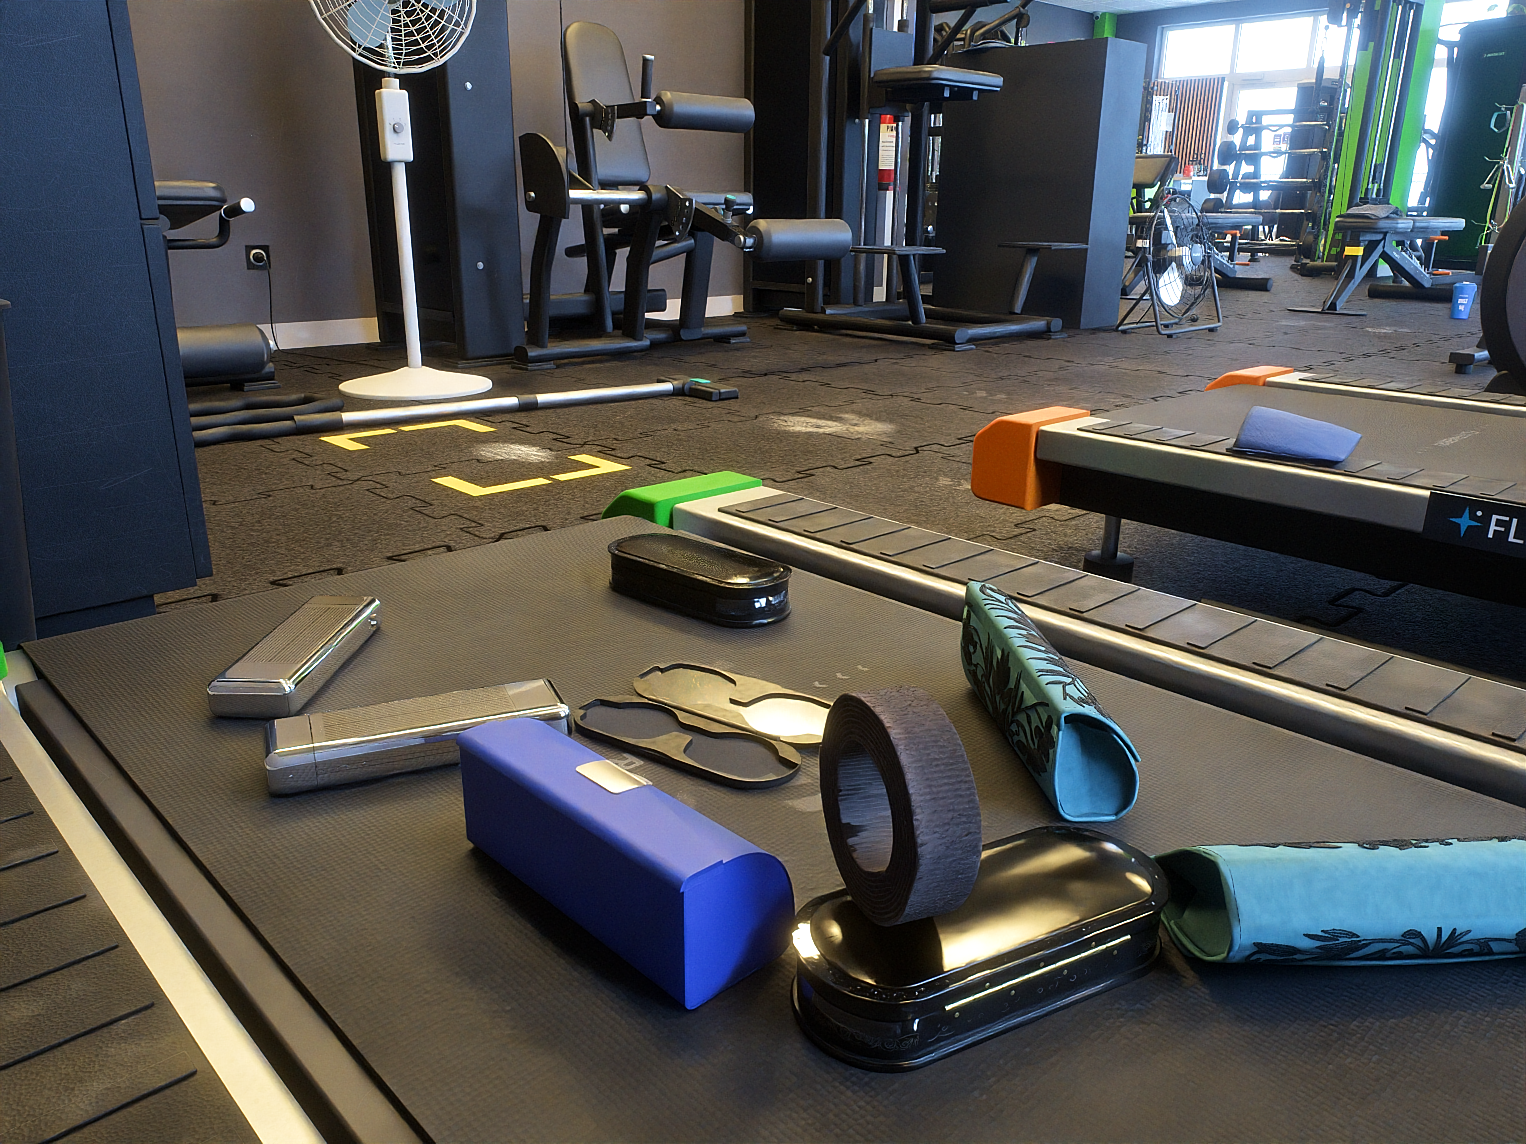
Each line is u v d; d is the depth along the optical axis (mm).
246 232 3669
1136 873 461
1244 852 443
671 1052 407
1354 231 5649
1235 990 443
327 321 3908
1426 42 8313
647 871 422
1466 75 8517
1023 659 595
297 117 3692
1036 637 626
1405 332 4790
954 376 3412
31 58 1047
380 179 3630
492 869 516
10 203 1063
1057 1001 430
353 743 580
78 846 508
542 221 3273
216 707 654
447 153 3285
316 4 3650
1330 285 7641
